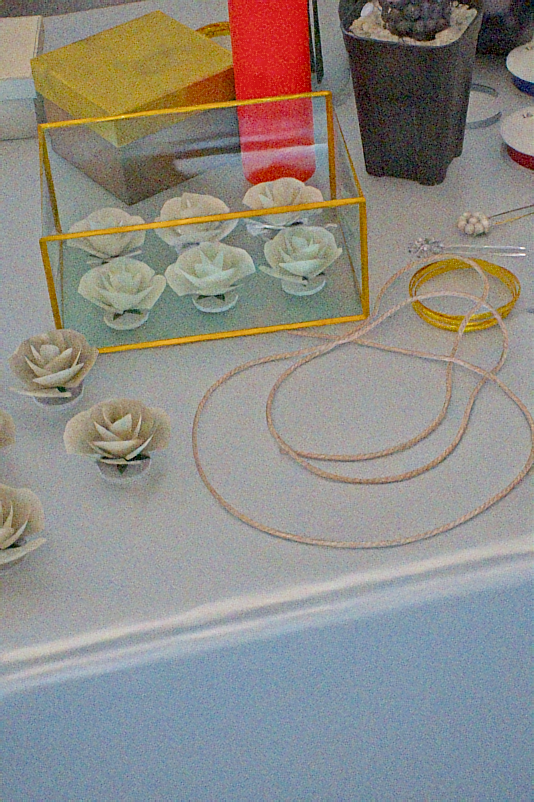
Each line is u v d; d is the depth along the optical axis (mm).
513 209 1133
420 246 1099
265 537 891
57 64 1180
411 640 872
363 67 1113
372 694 900
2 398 1006
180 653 839
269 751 910
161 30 1212
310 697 888
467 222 1117
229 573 868
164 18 1227
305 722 901
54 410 993
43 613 854
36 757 867
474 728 939
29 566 888
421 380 991
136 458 943
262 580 861
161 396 997
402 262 1091
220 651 843
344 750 924
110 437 920
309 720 901
